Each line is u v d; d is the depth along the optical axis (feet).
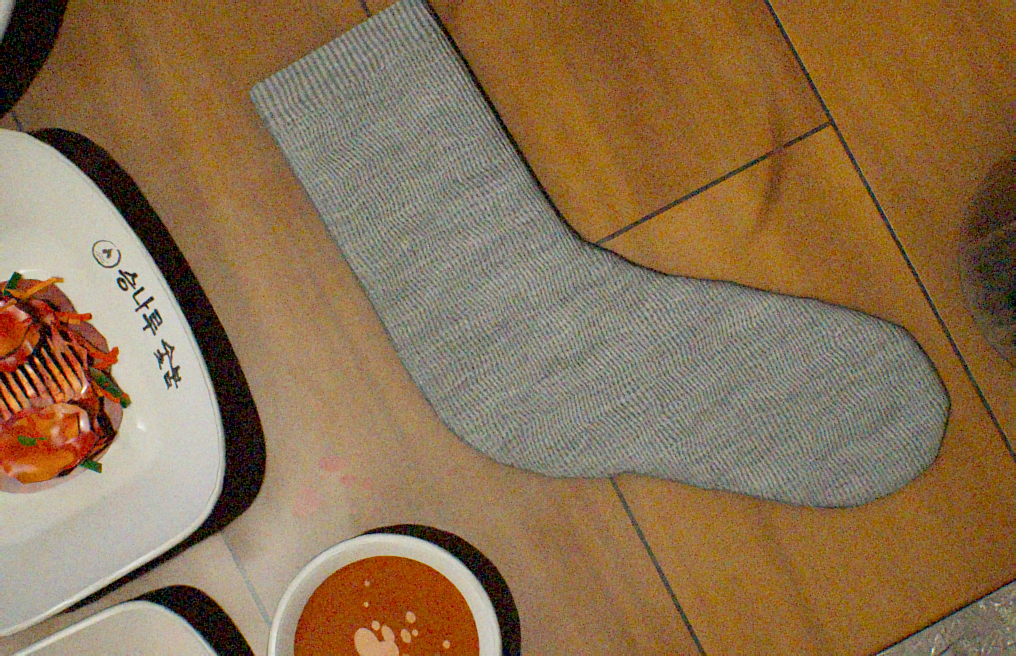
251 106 2.182
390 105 2.157
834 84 2.186
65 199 2.085
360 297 2.160
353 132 2.154
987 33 2.192
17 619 1.983
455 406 2.122
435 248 2.141
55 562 2.036
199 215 2.169
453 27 2.188
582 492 2.139
